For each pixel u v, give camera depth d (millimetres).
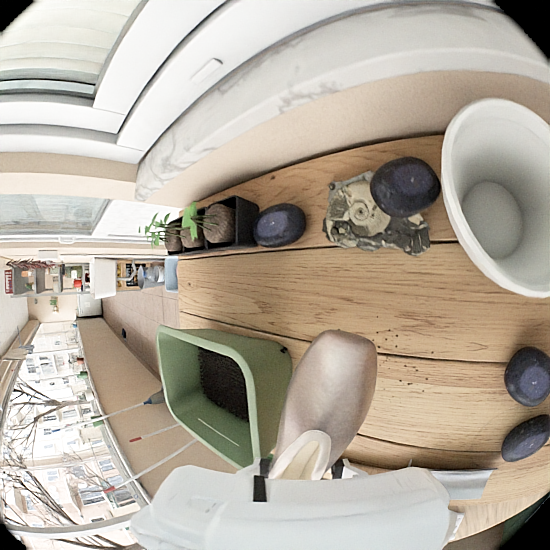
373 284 225
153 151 278
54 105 128
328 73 99
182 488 99
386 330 215
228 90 161
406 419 190
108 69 119
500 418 107
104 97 160
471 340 150
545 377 64
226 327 390
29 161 175
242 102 149
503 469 74
